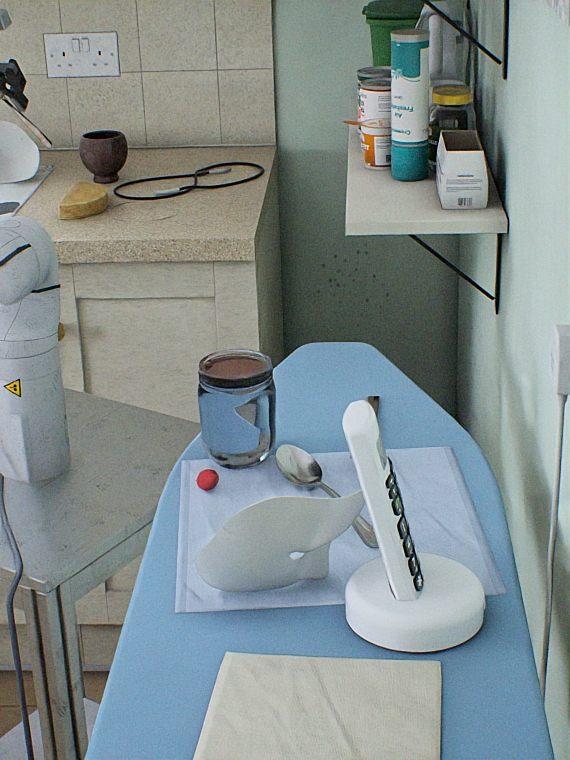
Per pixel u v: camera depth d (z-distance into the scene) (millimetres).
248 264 2145
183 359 2228
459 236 2705
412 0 2426
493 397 2009
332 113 2623
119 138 2386
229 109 2623
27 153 2468
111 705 1057
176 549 1277
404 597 1119
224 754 991
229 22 2554
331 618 1160
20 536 1562
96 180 2421
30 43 2590
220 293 2168
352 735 1007
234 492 1378
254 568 1145
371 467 1074
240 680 1076
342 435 1495
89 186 2294
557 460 1188
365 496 1087
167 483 1406
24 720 1522
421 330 2799
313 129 2638
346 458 1441
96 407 1893
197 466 1435
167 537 1298
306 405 1572
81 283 2174
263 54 2575
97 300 2193
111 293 2178
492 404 2026
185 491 1384
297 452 1420
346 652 1113
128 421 1846
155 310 2195
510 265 1756
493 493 1359
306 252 2742
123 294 2178
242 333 2195
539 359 1469
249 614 1170
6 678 2551
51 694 1536
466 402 2556
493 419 2012
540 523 1472
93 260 2116
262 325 2247
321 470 1397
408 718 1023
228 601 1189
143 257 2110
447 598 1122
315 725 1019
